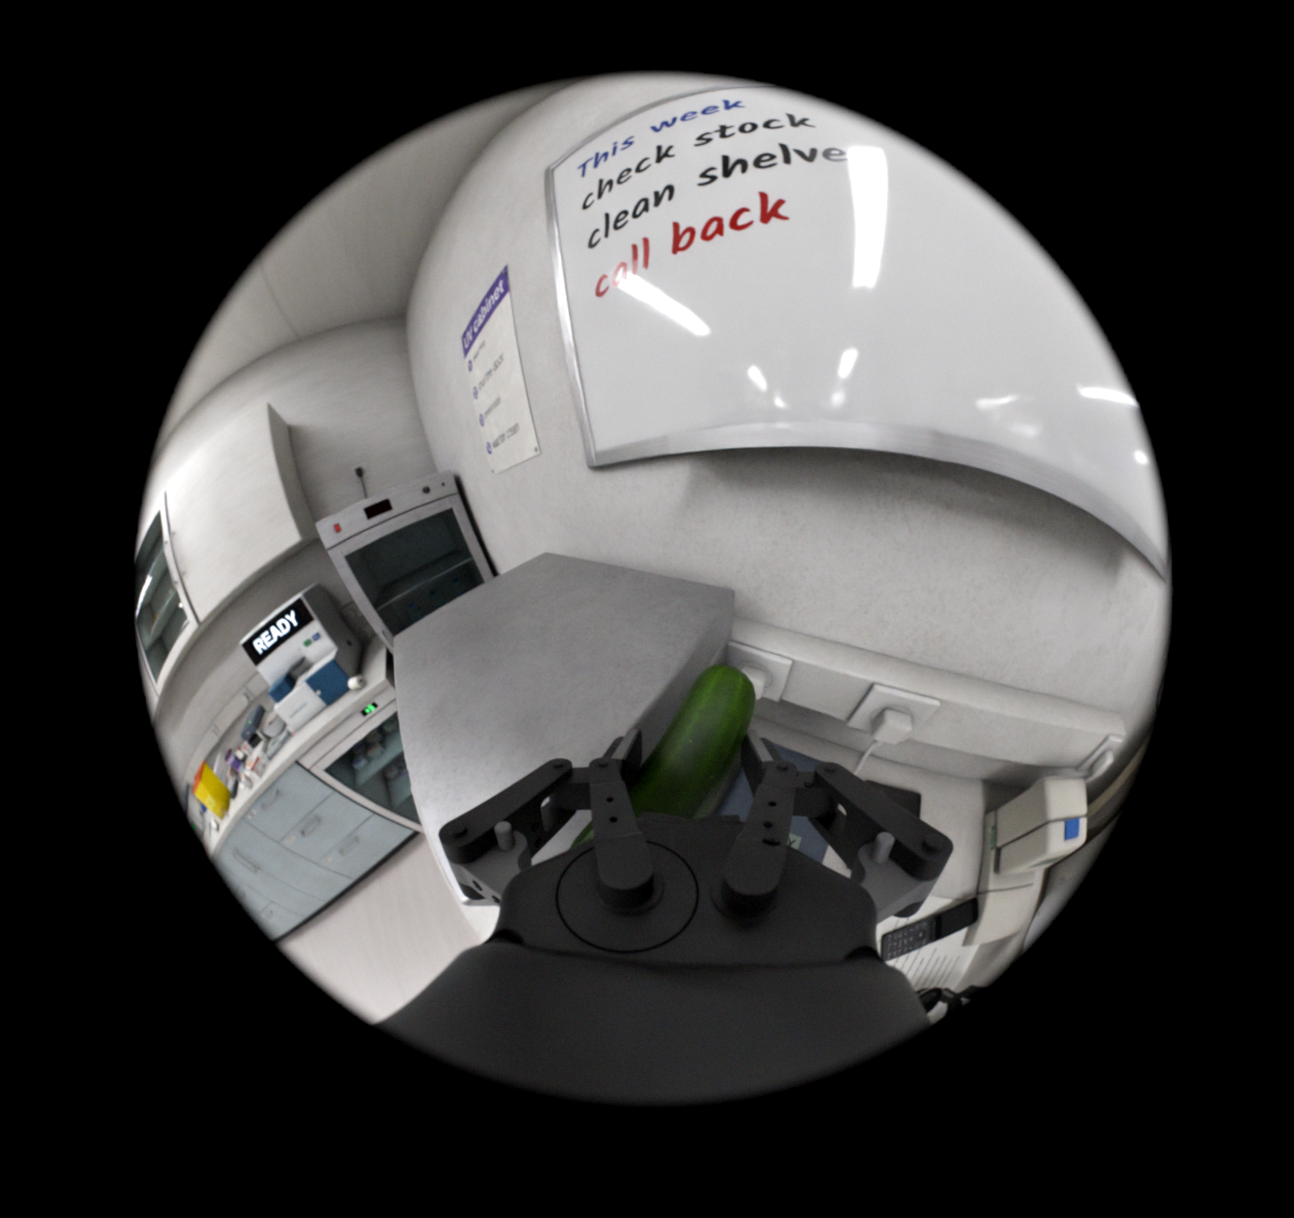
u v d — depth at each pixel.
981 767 0.146
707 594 0.265
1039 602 0.074
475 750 0.130
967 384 0.064
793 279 0.096
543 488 0.459
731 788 0.224
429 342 0.463
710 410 0.207
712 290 0.134
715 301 0.140
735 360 0.167
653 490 0.311
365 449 0.666
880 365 0.104
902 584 0.181
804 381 0.147
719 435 0.176
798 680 0.261
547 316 0.237
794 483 0.207
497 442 0.478
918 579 0.168
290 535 0.356
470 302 0.282
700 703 0.113
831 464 0.178
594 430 0.300
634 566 0.412
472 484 0.713
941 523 0.135
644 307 0.172
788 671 0.254
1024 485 0.063
